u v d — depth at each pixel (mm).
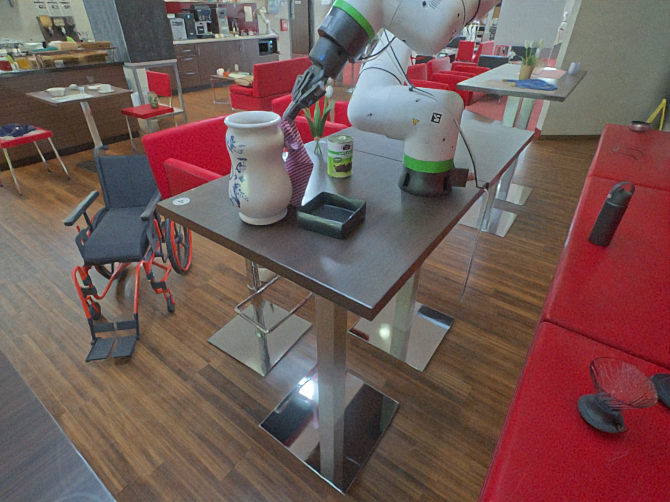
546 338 1001
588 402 803
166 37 4581
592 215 1595
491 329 1988
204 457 1412
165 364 1774
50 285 2262
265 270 2232
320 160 1190
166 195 1413
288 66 5579
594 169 2061
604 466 724
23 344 1869
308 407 1580
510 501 669
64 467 396
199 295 2197
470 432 1505
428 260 2524
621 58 4347
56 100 3235
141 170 2116
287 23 9395
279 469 1378
